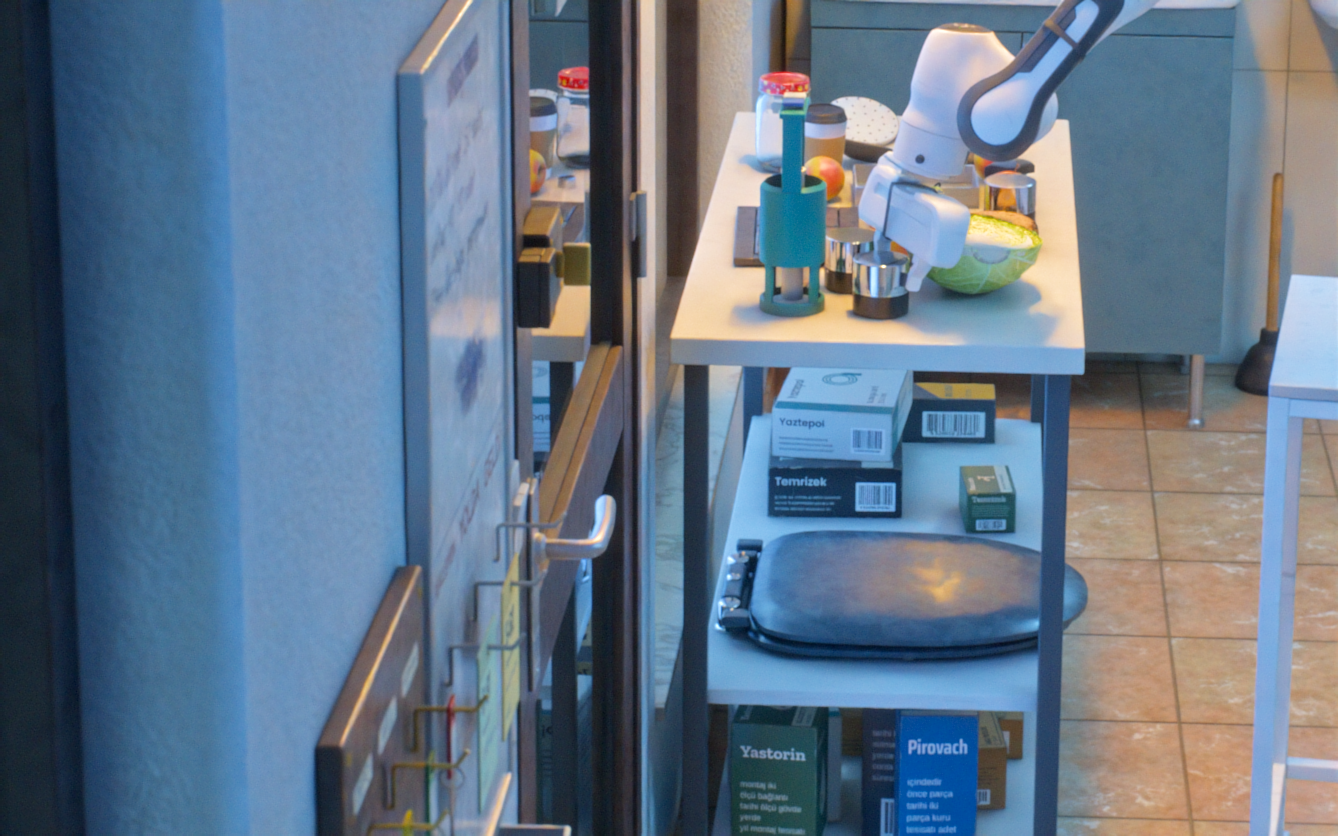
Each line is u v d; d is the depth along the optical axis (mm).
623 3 3908
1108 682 5539
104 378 1909
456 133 2584
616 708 4122
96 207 1884
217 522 1930
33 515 1872
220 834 1979
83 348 1905
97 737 1965
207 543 1934
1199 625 5770
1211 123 6488
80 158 1877
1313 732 5376
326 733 2181
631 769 4227
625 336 4019
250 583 1960
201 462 1921
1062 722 5389
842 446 4961
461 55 2600
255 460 1964
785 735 4456
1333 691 5526
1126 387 6929
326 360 2168
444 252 2539
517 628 2760
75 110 1870
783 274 4334
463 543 2673
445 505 2577
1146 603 5856
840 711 4966
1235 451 6585
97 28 1858
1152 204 6531
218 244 1888
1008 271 4358
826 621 4480
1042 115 4177
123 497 1927
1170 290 6574
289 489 2063
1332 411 4186
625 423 4044
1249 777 5216
